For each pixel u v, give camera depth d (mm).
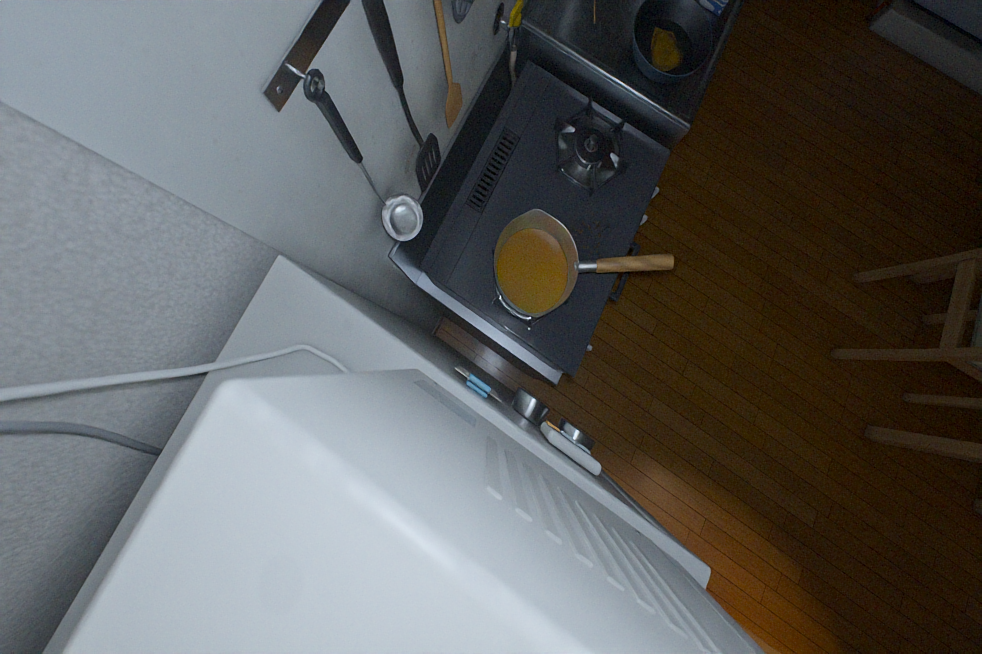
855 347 1534
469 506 116
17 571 276
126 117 214
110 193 225
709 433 1466
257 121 296
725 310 1546
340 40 340
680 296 1551
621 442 1453
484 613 82
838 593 1385
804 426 1479
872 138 1689
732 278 1569
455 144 724
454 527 96
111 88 202
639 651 101
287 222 382
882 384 1512
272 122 310
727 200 1624
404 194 561
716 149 1662
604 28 768
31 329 218
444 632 81
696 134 1671
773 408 1487
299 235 409
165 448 324
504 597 84
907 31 1710
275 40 280
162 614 80
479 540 99
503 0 655
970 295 1173
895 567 1404
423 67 500
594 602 111
